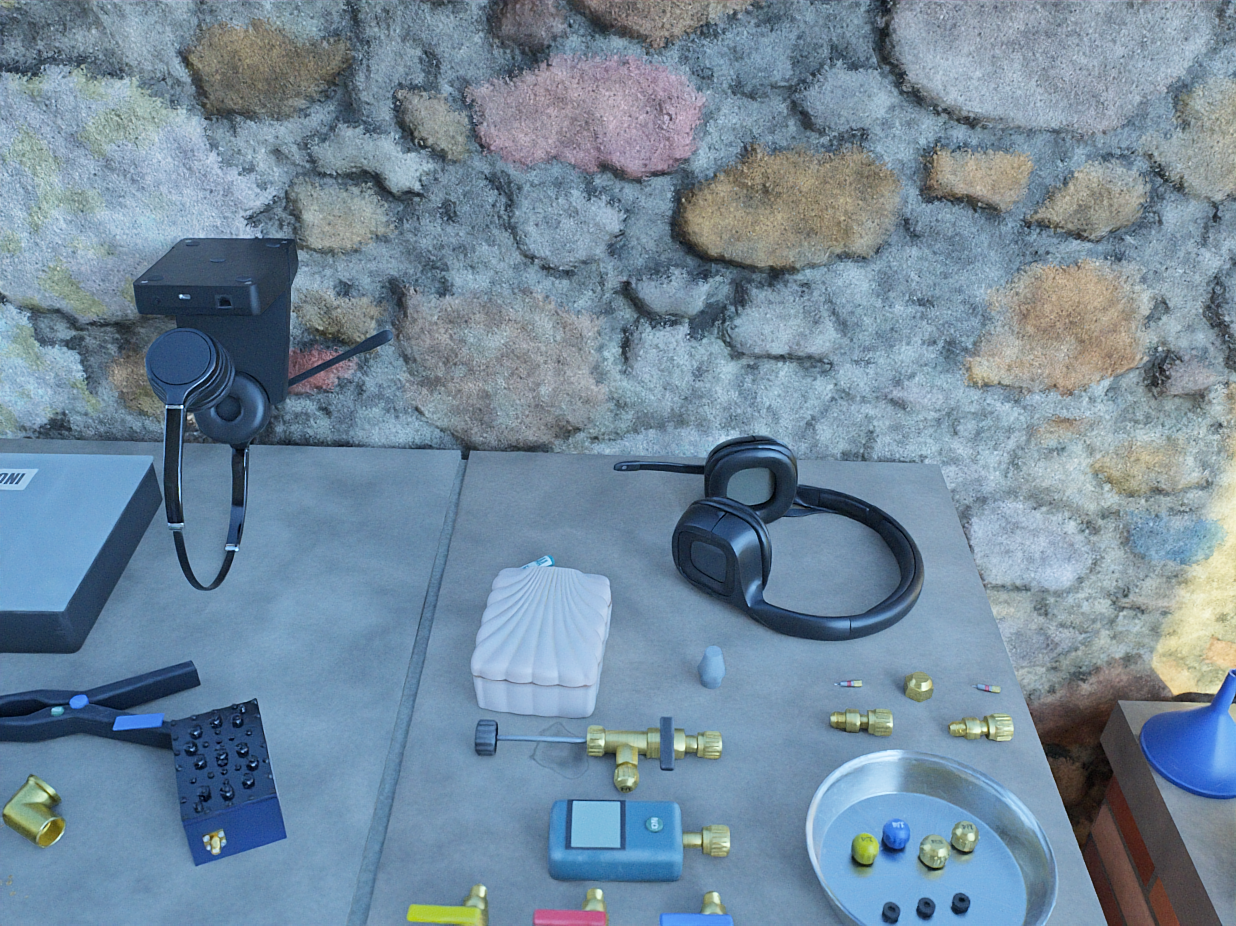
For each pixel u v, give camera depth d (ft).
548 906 2.312
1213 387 3.549
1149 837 3.961
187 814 2.302
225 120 3.141
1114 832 4.381
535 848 2.423
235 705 2.534
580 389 3.577
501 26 2.962
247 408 3.150
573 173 3.199
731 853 2.422
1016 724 2.734
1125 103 3.032
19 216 3.254
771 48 2.963
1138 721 4.149
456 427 3.693
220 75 3.035
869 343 3.483
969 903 2.274
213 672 2.828
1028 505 3.805
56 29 3.036
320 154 3.171
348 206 3.265
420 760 2.611
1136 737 4.095
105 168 3.164
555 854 2.307
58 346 3.533
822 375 3.560
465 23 2.975
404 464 3.572
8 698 2.655
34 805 2.418
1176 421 3.643
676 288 3.369
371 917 2.296
